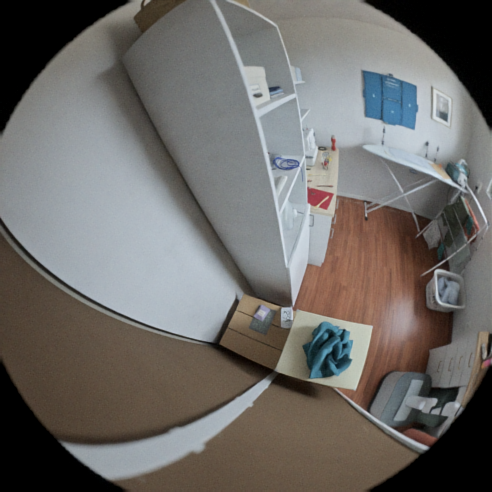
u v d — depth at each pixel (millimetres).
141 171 438
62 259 256
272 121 673
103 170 322
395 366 793
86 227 318
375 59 454
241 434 173
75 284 298
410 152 1041
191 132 390
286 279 946
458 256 707
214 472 58
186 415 179
